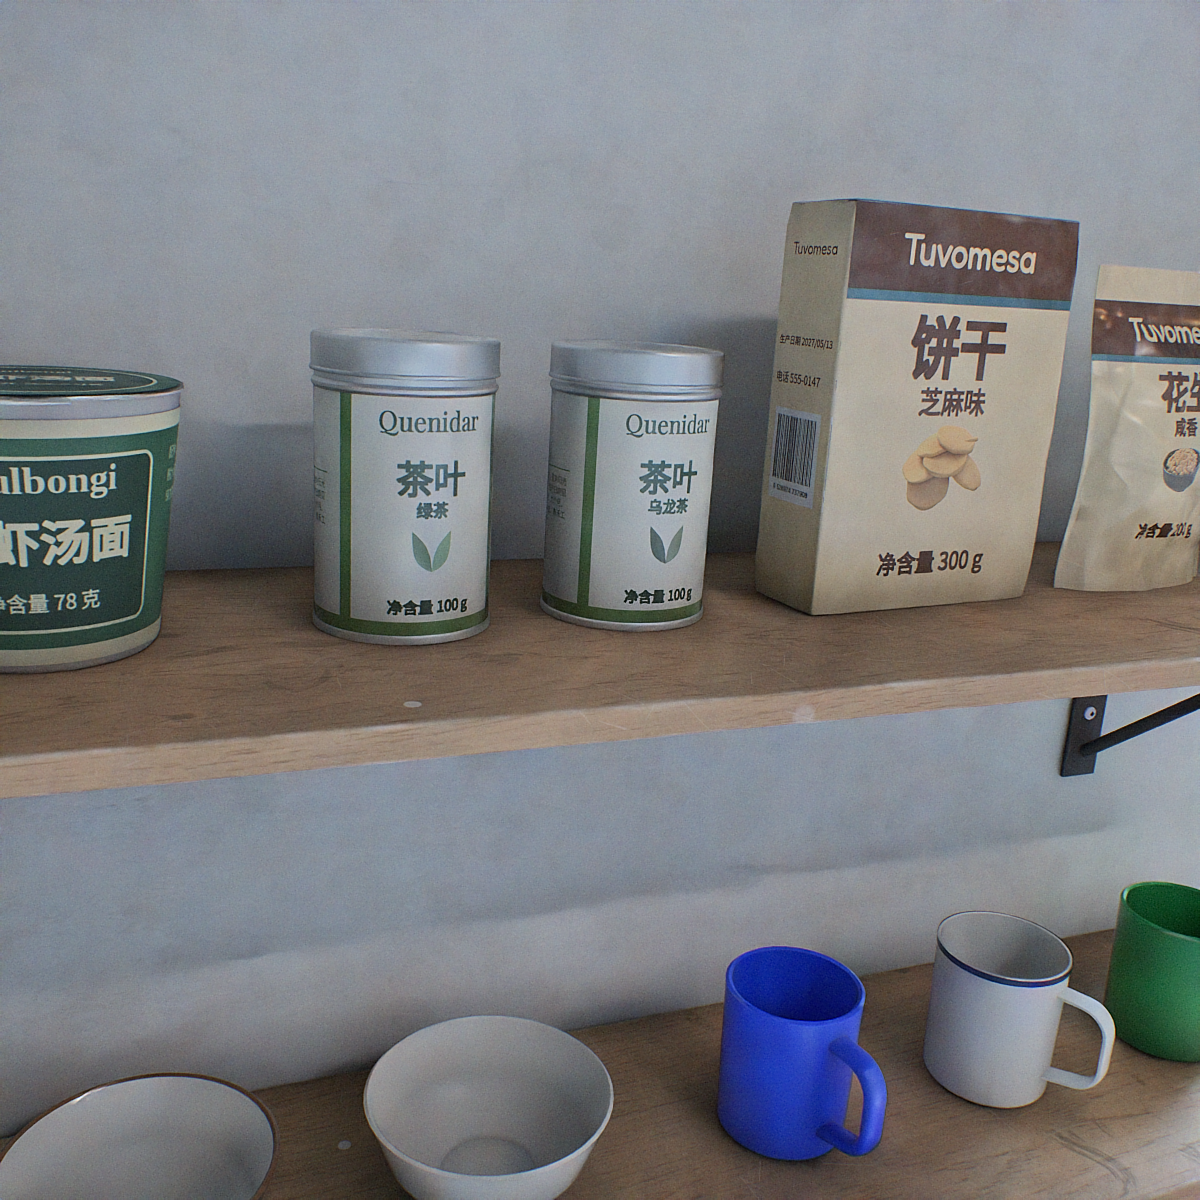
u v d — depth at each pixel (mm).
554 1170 586
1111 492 674
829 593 601
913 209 562
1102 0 731
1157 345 665
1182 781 945
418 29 592
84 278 567
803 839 819
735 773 783
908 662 536
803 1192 658
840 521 591
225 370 601
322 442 509
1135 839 942
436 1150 657
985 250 587
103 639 465
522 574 649
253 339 602
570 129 633
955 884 883
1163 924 843
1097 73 744
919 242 569
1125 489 672
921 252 571
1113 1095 754
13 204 549
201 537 618
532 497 680
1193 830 965
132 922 659
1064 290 618
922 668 528
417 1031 680
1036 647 571
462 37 601
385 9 584
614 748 744
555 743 453
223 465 613
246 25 564
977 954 790
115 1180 614
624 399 529
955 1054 737
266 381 610
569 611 564
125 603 469
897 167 710
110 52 547
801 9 662
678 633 558
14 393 418
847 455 582
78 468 435
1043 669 537
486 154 620
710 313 690
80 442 432
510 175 628
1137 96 759
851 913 853
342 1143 673
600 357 527
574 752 734
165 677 460
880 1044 791
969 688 522
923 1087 751
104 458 441
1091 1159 697
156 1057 686
